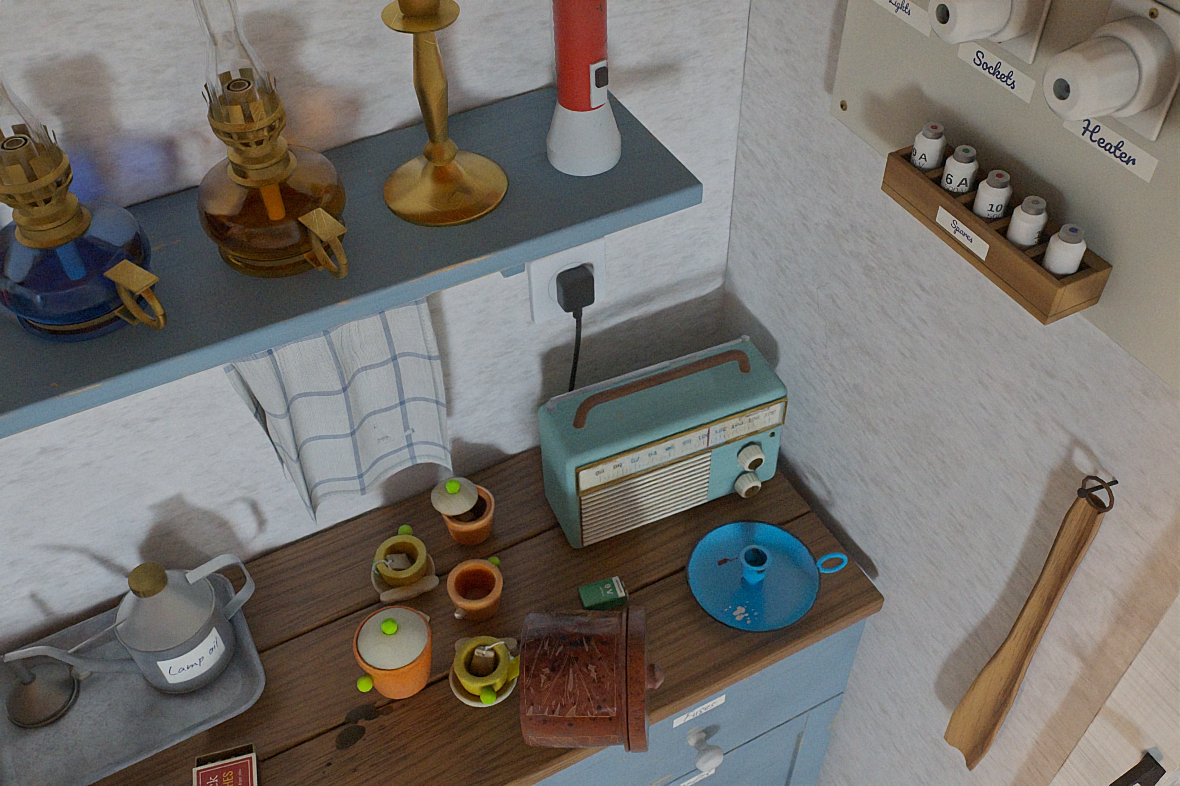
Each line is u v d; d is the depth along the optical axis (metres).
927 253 0.880
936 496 0.989
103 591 1.087
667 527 1.172
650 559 1.143
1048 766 0.979
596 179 0.841
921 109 0.793
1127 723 0.823
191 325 0.732
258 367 0.905
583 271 1.073
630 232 1.105
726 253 1.196
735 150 1.098
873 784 1.340
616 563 1.140
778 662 1.093
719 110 1.052
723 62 1.015
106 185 0.813
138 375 0.705
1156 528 0.756
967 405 0.901
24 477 0.952
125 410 0.956
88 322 0.715
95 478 0.990
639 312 1.193
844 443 1.109
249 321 0.733
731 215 1.158
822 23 0.899
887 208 0.907
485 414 1.183
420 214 0.802
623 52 0.955
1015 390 0.840
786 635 1.076
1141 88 0.590
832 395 1.097
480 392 1.156
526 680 0.924
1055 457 0.825
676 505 1.155
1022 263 0.687
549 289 1.084
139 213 0.821
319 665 1.063
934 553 1.027
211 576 1.112
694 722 1.092
